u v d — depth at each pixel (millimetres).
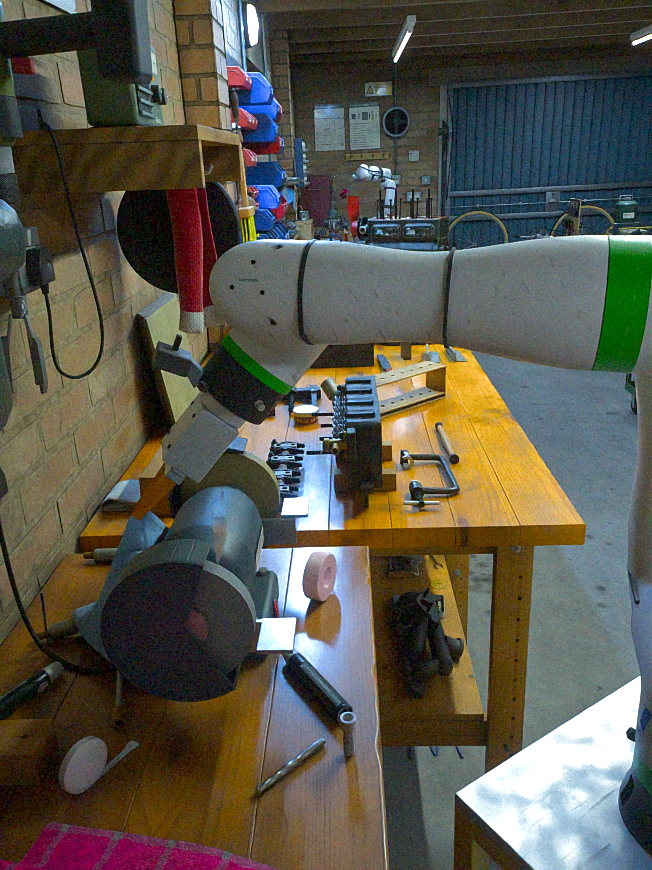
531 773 924
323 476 1472
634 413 4326
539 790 899
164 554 772
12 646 988
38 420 1144
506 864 846
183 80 2222
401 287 683
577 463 3671
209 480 1087
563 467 3632
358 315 697
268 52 4887
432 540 1259
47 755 781
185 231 1444
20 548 1068
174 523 933
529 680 2181
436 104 7197
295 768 767
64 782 727
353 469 1307
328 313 701
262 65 4485
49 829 708
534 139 7267
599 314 626
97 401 1403
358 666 915
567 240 656
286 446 1517
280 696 870
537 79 7057
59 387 1225
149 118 1161
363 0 4338
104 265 1470
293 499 1131
